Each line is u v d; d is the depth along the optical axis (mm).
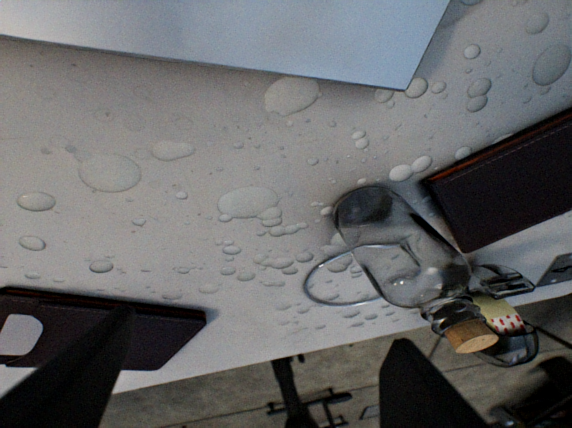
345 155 173
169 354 263
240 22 107
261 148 161
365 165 180
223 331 273
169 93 135
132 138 145
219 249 204
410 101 158
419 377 59
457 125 173
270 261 220
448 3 115
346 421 3075
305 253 221
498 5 135
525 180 197
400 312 309
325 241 217
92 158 147
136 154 151
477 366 2863
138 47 107
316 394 2580
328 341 323
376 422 3597
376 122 162
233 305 249
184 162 158
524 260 285
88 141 142
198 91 136
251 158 164
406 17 115
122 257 193
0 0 93
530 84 164
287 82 140
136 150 149
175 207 176
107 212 170
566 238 273
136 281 210
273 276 233
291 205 190
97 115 135
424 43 123
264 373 2107
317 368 2213
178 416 2356
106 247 186
